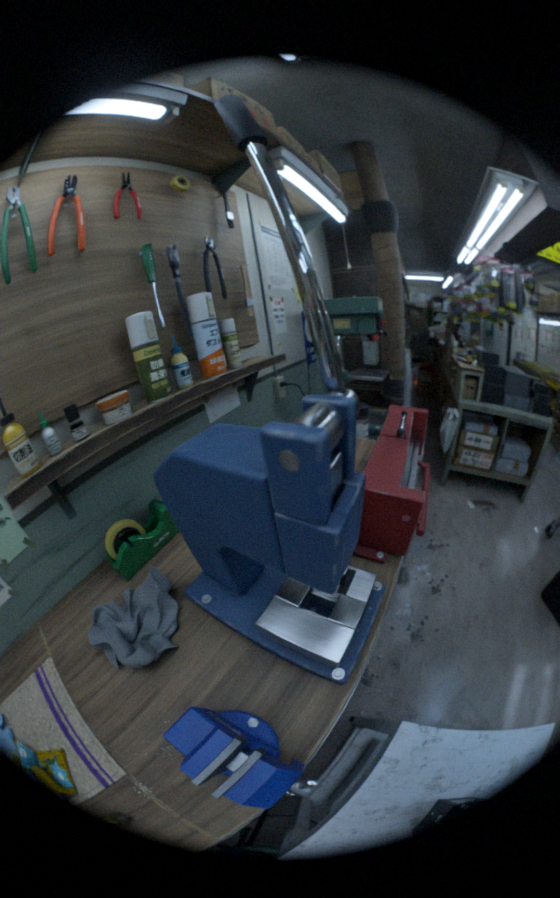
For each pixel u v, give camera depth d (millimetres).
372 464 402
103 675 223
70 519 381
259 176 100
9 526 258
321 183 478
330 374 172
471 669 561
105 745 105
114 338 387
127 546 405
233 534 224
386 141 392
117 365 410
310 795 199
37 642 233
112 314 365
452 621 818
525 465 1194
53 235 165
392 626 907
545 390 905
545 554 841
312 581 193
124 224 290
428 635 806
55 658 219
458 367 1359
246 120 55
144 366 403
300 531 163
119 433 363
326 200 560
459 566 1070
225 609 326
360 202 857
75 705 150
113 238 289
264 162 90
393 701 583
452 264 2583
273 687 233
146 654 242
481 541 1153
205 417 685
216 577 352
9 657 163
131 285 375
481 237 806
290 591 301
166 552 475
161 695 214
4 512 250
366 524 386
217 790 56
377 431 992
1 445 231
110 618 293
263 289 758
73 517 387
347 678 213
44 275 210
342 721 560
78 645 261
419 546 1276
